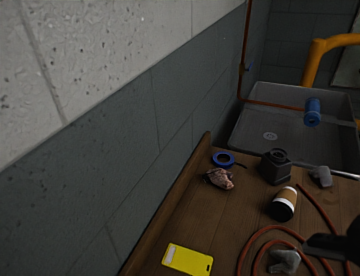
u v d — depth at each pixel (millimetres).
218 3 750
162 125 577
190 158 825
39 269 323
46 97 274
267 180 813
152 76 484
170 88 571
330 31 1915
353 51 1908
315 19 1912
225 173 790
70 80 299
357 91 2075
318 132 1277
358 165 897
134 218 552
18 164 263
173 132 651
